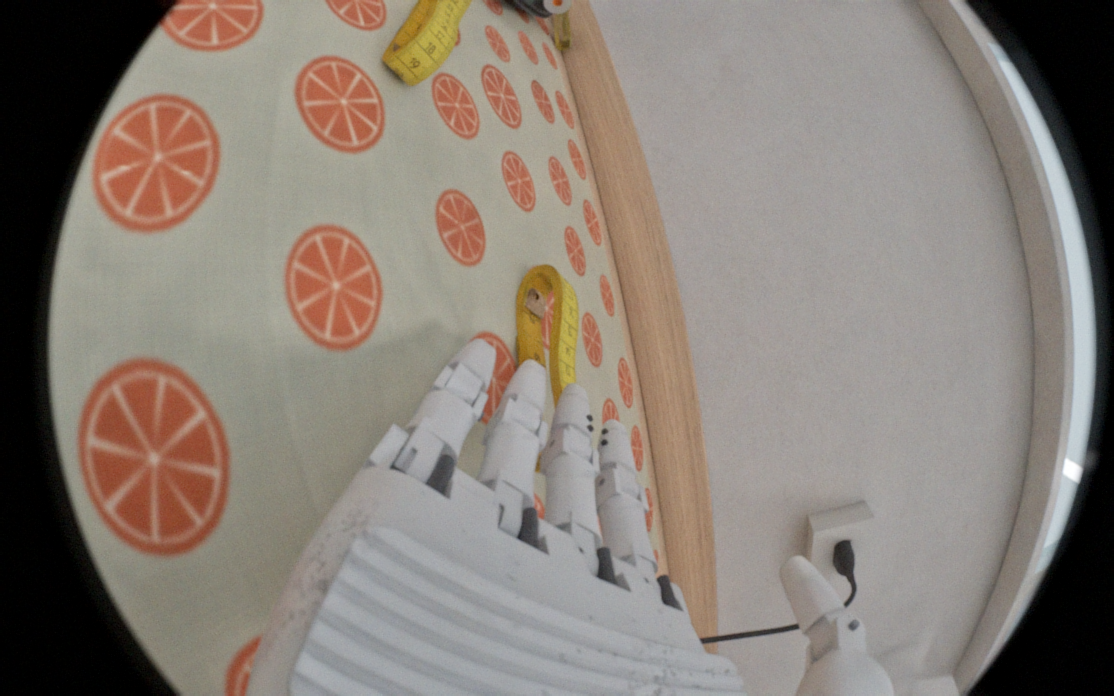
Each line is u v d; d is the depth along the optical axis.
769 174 0.369
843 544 0.324
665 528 0.432
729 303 0.403
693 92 0.384
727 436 0.417
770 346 0.391
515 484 0.083
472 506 0.062
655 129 0.408
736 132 0.375
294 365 0.086
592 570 0.075
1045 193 0.155
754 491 0.409
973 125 0.234
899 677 0.310
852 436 0.361
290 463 0.079
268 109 0.075
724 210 0.393
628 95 0.413
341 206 0.106
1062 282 0.159
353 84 0.109
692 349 0.423
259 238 0.077
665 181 0.412
